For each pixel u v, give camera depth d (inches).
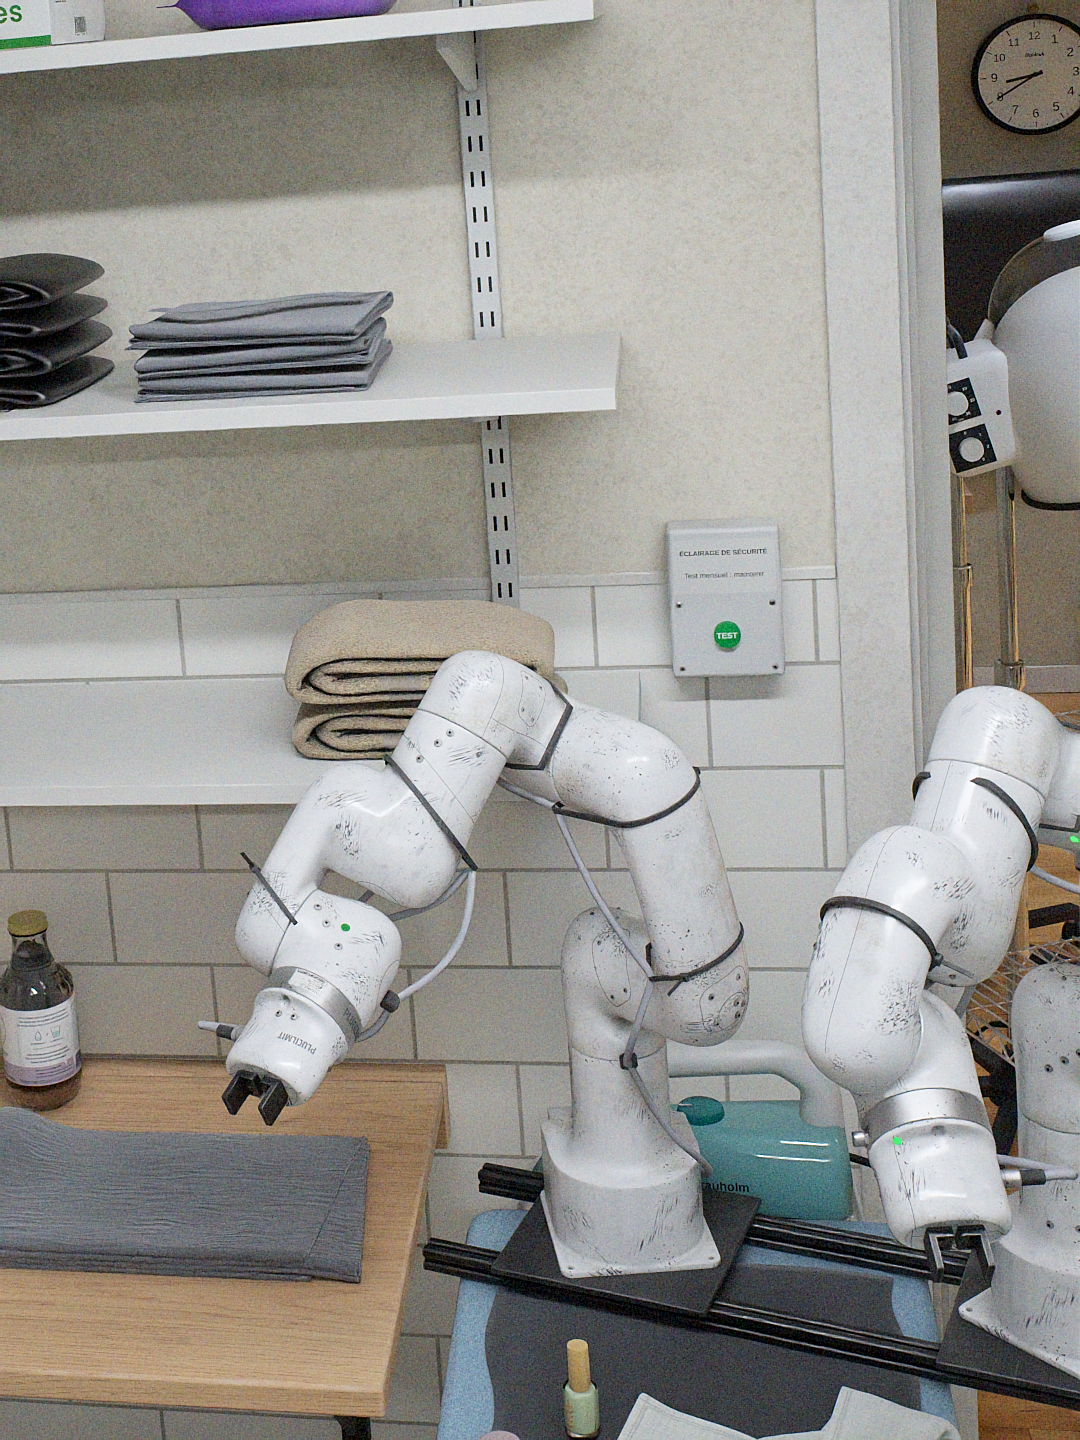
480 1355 67.50
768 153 75.76
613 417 78.68
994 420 130.05
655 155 76.62
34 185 81.82
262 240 80.29
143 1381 66.88
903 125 76.40
